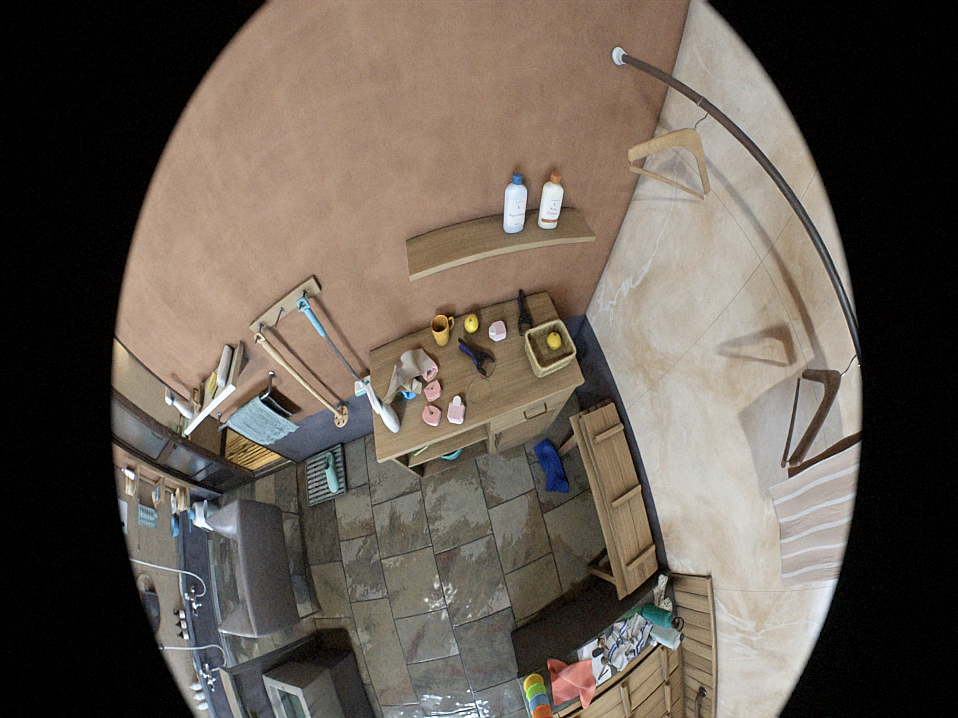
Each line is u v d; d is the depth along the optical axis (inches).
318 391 41.21
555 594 52.03
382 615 49.24
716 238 16.32
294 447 53.48
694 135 8.64
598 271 43.23
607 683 28.11
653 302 32.12
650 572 36.27
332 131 12.41
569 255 37.75
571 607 48.14
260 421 32.55
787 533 5.68
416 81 12.29
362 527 56.78
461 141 18.82
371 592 51.09
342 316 30.93
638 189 26.76
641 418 41.93
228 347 20.51
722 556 20.93
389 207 21.99
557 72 13.55
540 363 38.41
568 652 31.61
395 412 34.85
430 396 35.39
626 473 43.33
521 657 36.94
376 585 51.88
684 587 29.60
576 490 60.72
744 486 17.51
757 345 13.89
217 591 38.31
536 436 61.78
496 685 43.80
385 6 5.32
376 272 28.16
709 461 24.79
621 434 46.03
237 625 20.24
